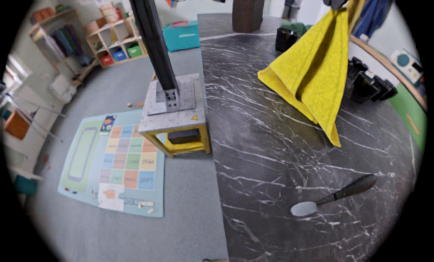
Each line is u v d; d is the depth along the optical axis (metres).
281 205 0.104
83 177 0.699
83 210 0.533
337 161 0.123
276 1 1.414
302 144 0.145
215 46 0.327
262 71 0.240
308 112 0.172
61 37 0.933
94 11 1.195
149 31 0.297
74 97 1.413
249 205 0.108
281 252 0.072
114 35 1.689
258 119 0.173
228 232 0.092
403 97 0.172
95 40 1.496
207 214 0.635
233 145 0.151
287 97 0.192
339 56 0.106
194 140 0.775
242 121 0.172
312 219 0.087
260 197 0.112
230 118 0.175
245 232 0.091
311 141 0.147
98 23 1.252
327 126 0.133
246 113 0.180
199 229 0.575
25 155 0.519
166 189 0.728
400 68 0.177
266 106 0.187
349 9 0.434
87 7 1.078
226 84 0.220
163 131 0.512
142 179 0.756
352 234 0.059
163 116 0.522
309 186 0.111
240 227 0.094
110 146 0.905
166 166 0.828
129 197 0.666
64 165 0.730
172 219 0.608
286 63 0.175
